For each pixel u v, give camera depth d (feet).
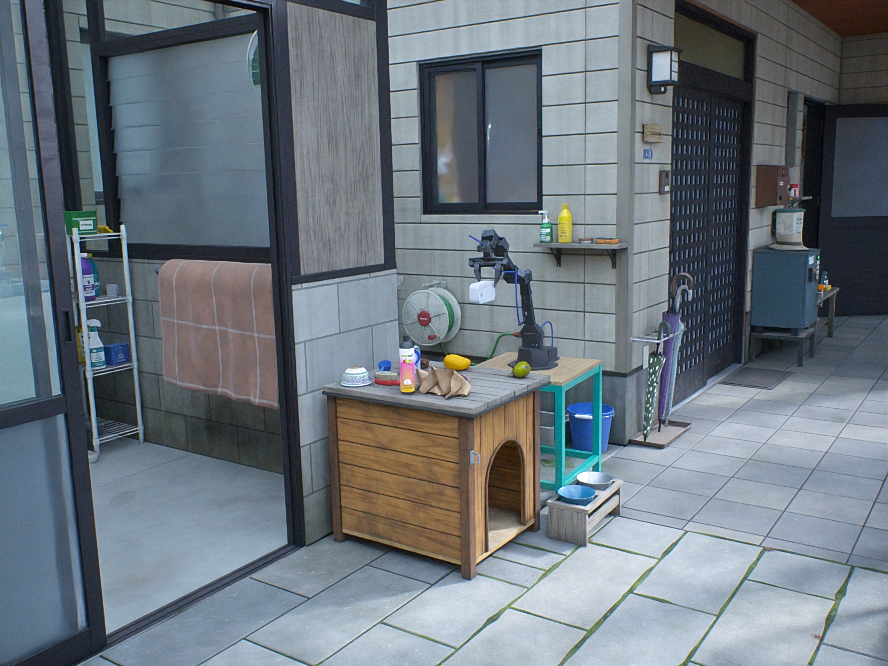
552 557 10.259
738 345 20.562
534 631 8.573
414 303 15.868
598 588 9.448
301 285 10.290
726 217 19.251
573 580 9.649
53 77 15.228
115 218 14.920
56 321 7.756
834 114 26.007
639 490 12.423
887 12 23.439
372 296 11.443
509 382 10.363
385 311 11.705
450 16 15.083
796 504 11.717
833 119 26.032
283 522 11.509
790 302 20.036
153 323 14.707
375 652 8.252
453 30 15.091
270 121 9.828
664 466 13.396
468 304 15.841
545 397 15.213
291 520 10.712
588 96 13.856
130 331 14.864
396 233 16.525
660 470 13.217
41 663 7.874
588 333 14.527
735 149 19.391
